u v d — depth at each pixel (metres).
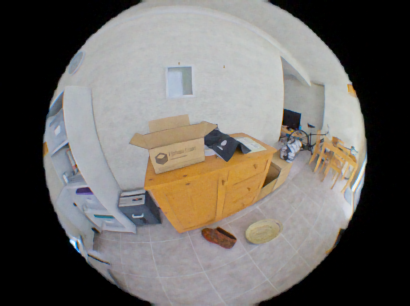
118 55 0.352
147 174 0.525
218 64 0.726
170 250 0.638
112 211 0.533
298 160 1.831
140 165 0.871
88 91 0.323
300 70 1.096
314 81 1.213
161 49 0.500
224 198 0.736
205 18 0.386
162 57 0.546
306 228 0.524
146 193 0.857
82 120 0.330
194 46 0.574
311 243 0.293
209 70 0.733
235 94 0.919
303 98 2.023
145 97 0.658
